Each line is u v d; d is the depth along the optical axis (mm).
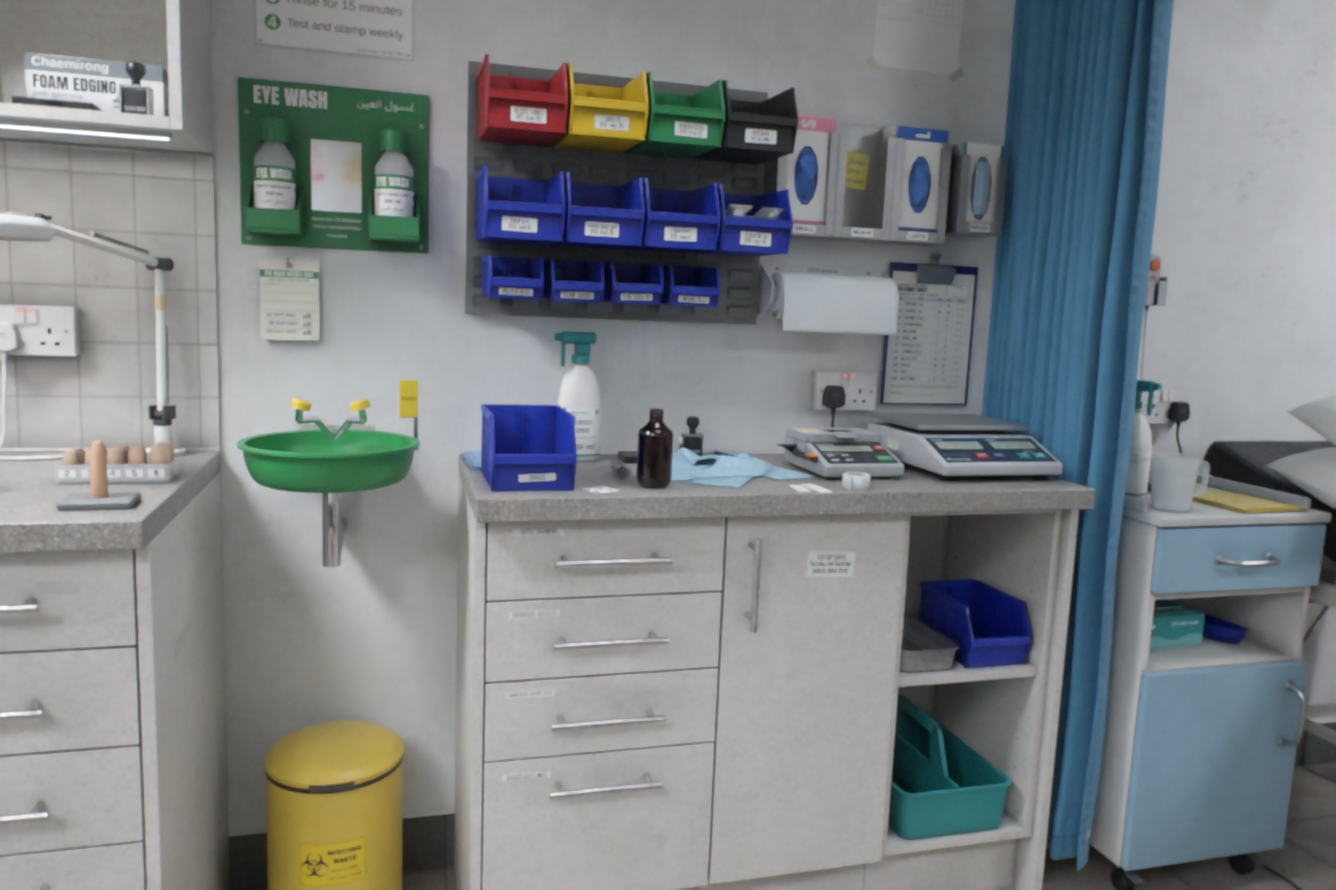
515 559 1598
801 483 1779
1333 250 2492
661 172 1967
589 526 1625
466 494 1740
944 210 2088
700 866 1773
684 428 2078
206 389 1802
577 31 1903
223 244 1784
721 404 2094
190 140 1605
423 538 1959
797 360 2128
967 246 2203
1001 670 1934
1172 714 1972
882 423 2122
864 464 1836
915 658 1894
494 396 1958
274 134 1716
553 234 1728
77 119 1459
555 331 1974
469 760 1662
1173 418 2362
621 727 1692
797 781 1804
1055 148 2014
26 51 1632
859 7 2053
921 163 2071
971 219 2095
